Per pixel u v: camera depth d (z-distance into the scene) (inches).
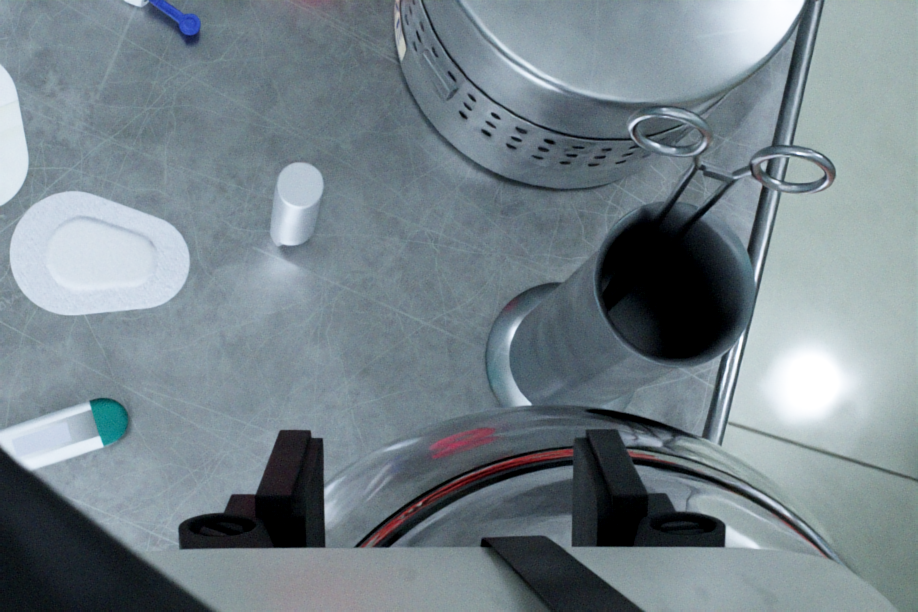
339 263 27.50
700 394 28.13
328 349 27.18
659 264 23.72
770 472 63.42
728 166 29.06
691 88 23.30
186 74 27.70
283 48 28.08
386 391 27.21
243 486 26.50
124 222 26.99
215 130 27.59
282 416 26.83
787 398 64.13
